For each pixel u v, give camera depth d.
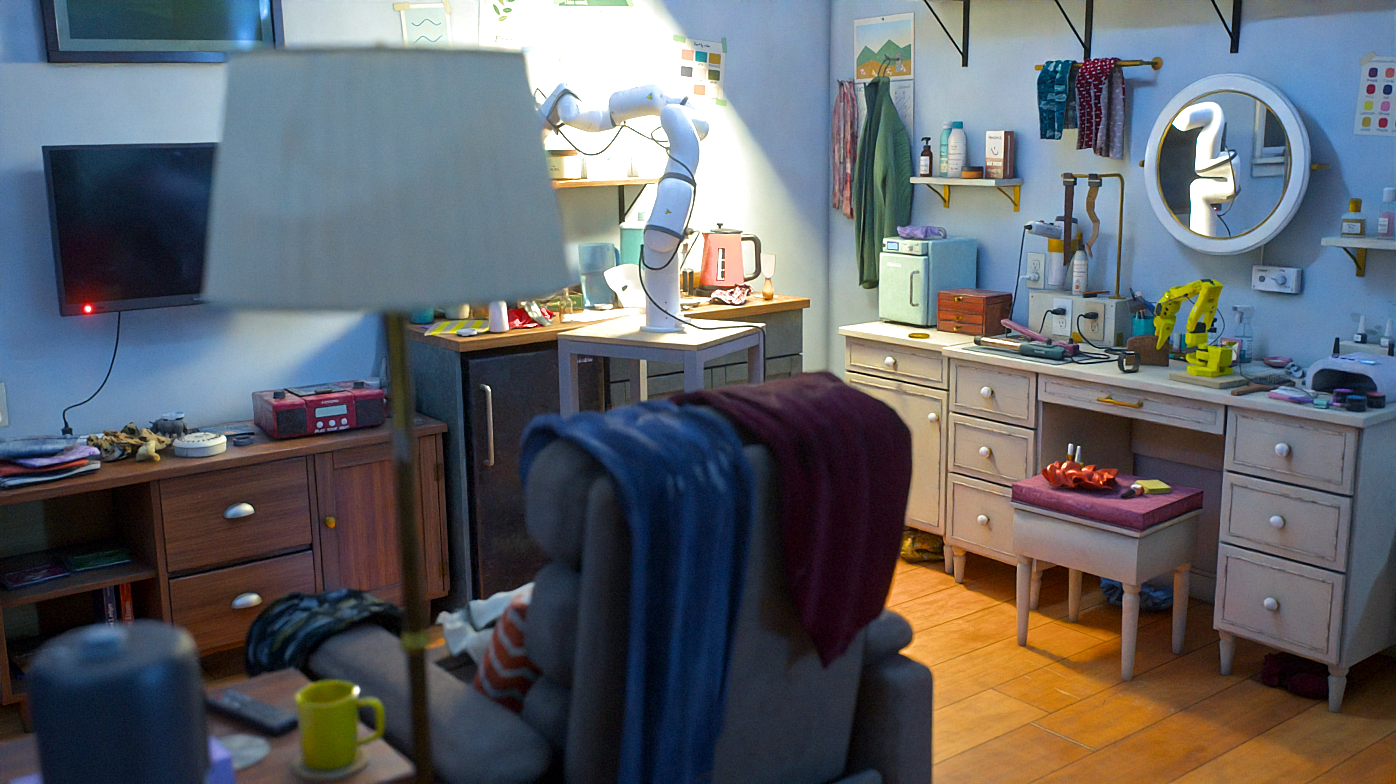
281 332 3.887
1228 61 3.776
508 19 4.186
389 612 2.253
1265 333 3.795
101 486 3.220
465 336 3.768
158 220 3.518
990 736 3.182
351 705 1.782
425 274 1.226
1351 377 3.421
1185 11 3.860
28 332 3.472
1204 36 3.824
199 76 3.640
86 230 3.414
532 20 4.240
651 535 1.737
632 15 4.467
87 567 3.364
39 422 3.521
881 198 4.735
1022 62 4.338
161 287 3.548
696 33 4.639
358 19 3.890
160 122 3.596
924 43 4.657
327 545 3.618
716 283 4.515
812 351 5.204
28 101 3.393
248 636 2.269
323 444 3.553
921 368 4.247
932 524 4.295
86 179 3.396
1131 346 3.728
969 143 4.557
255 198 1.241
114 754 1.182
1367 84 3.479
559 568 1.866
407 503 1.432
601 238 4.523
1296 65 3.623
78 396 3.571
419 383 3.924
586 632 1.778
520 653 1.992
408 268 1.223
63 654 1.217
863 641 2.148
